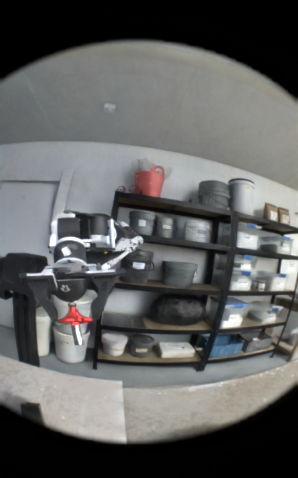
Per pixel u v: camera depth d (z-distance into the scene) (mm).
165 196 2134
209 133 1612
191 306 1726
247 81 739
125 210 2096
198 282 2130
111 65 829
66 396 301
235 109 1129
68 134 1910
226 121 1338
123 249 535
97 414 256
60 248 326
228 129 1456
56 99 1226
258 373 431
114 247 481
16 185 2066
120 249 523
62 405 263
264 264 2209
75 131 1845
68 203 2052
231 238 1711
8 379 291
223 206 1788
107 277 310
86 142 2088
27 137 1910
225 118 1298
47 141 2051
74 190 2061
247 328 1704
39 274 283
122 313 2006
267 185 2258
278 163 1770
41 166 2039
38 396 270
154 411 298
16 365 366
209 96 1059
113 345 1666
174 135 1784
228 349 1731
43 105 1294
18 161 2015
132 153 2124
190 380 1467
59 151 2060
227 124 1380
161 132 1763
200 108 1247
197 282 2130
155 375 1570
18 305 537
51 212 2093
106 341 1688
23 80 862
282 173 1971
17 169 2013
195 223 1742
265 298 2200
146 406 319
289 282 2243
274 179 2225
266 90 750
